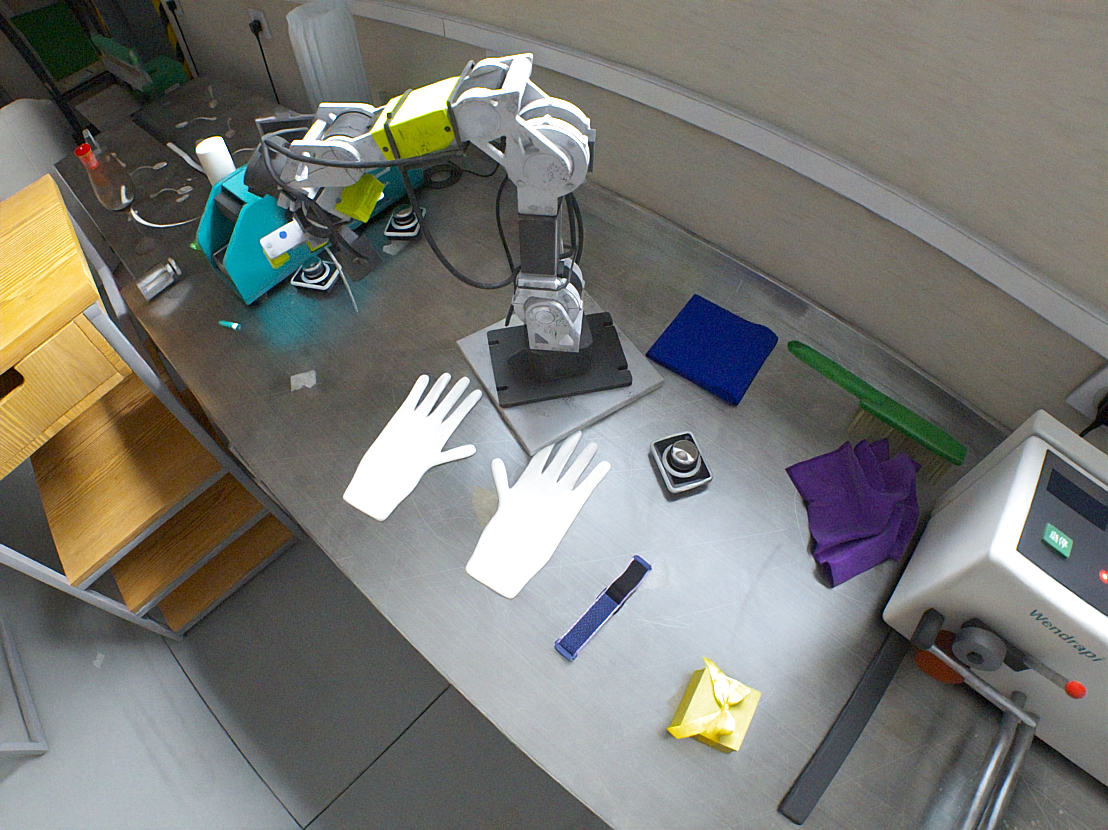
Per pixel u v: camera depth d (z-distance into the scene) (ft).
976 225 1.755
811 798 1.624
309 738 4.102
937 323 2.151
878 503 2.084
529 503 2.281
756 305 2.814
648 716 1.858
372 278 3.007
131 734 4.038
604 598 2.058
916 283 2.112
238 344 2.811
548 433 2.411
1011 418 2.124
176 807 3.740
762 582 2.087
